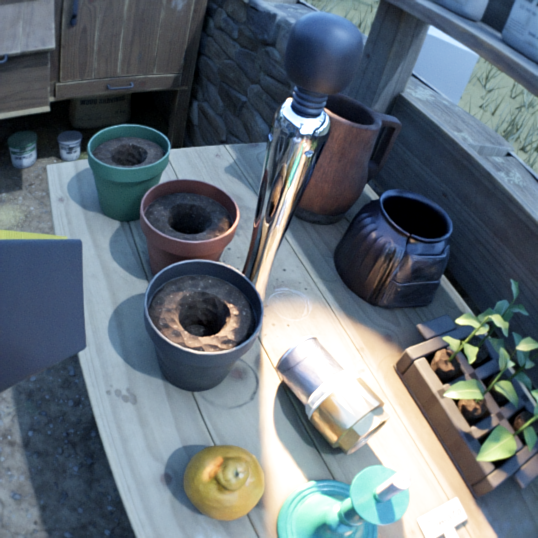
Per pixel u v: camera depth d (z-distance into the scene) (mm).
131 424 419
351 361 532
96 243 570
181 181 536
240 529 370
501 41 446
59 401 1254
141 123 2399
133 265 559
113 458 390
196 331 465
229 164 754
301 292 591
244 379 485
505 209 611
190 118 2054
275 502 396
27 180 1891
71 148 1982
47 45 1181
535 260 577
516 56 396
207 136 1933
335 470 431
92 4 1394
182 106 1960
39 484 1059
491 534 397
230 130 1716
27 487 1041
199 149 768
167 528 355
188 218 540
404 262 552
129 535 1034
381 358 544
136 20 1530
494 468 417
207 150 770
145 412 432
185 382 440
